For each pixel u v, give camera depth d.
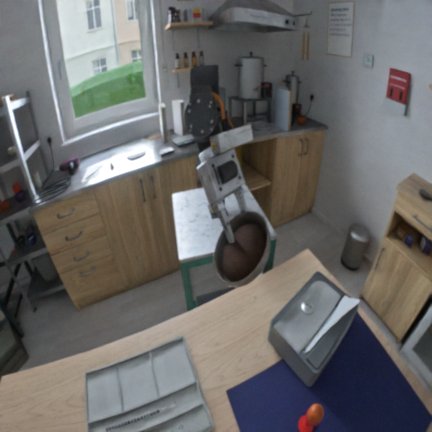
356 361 0.456
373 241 1.723
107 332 1.527
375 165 1.559
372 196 1.656
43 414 0.384
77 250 1.420
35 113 1.372
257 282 0.704
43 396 0.419
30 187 1.234
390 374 0.402
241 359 0.522
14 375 0.440
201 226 0.886
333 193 2.138
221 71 1.959
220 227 0.874
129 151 1.642
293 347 0.458
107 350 0.545
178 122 1.783
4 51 1.036
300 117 1.970
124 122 1.777
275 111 1.895
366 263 1.827
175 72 1.791
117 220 1.478
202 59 1.740
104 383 0.467
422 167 1.124
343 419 0.365
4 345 1.126
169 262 1.841
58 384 0.452
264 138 1.706
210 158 0.391
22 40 1.082
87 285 1.573
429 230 0.860
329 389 0.424
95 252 1.495
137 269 1.727
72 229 1.342
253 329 0.583
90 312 1.657
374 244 1.716
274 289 0.677
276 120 1.913
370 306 1.471
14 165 1.116
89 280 1.564
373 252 1.739
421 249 1.086
